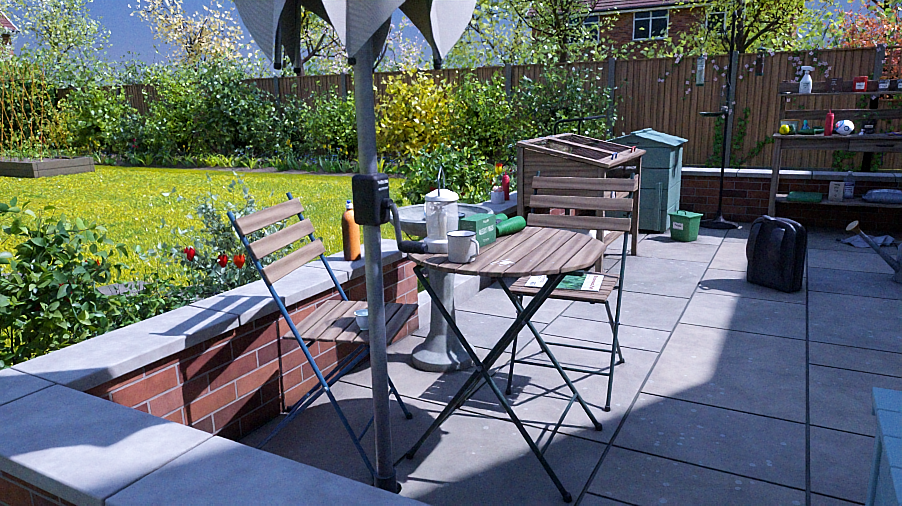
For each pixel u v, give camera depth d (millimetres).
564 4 17373
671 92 9997
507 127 10918
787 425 2284
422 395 2587
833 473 1991
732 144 9734
